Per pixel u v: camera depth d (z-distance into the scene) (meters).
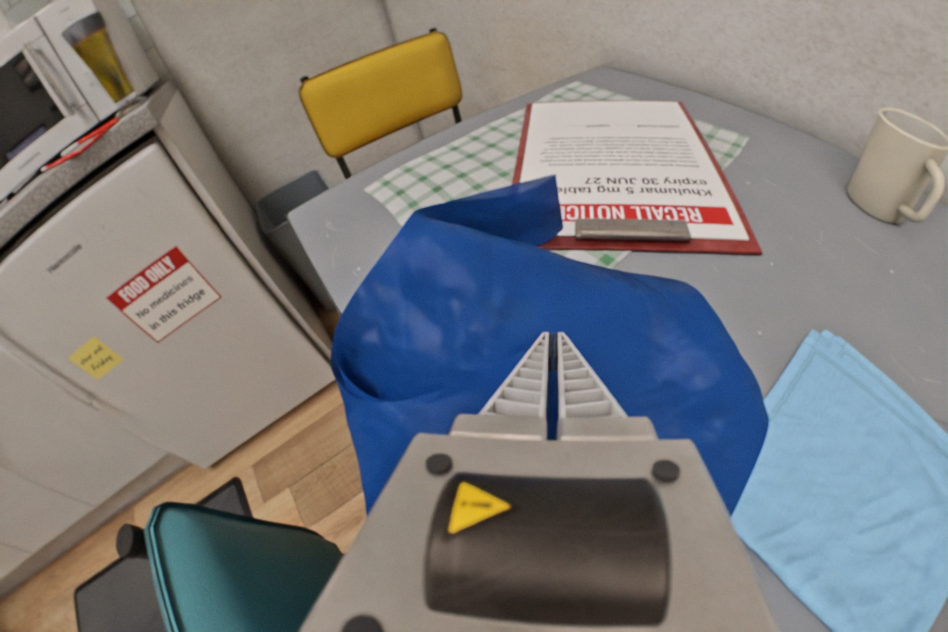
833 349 0.205
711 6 0.395
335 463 0.967
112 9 0.515
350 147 0.799
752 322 0.238
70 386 0.574
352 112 0.750
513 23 0.720
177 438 0.833
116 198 0.496
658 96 0.496
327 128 0.746
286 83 1.061
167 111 0.597
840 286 0.239
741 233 0.286
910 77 0.243
